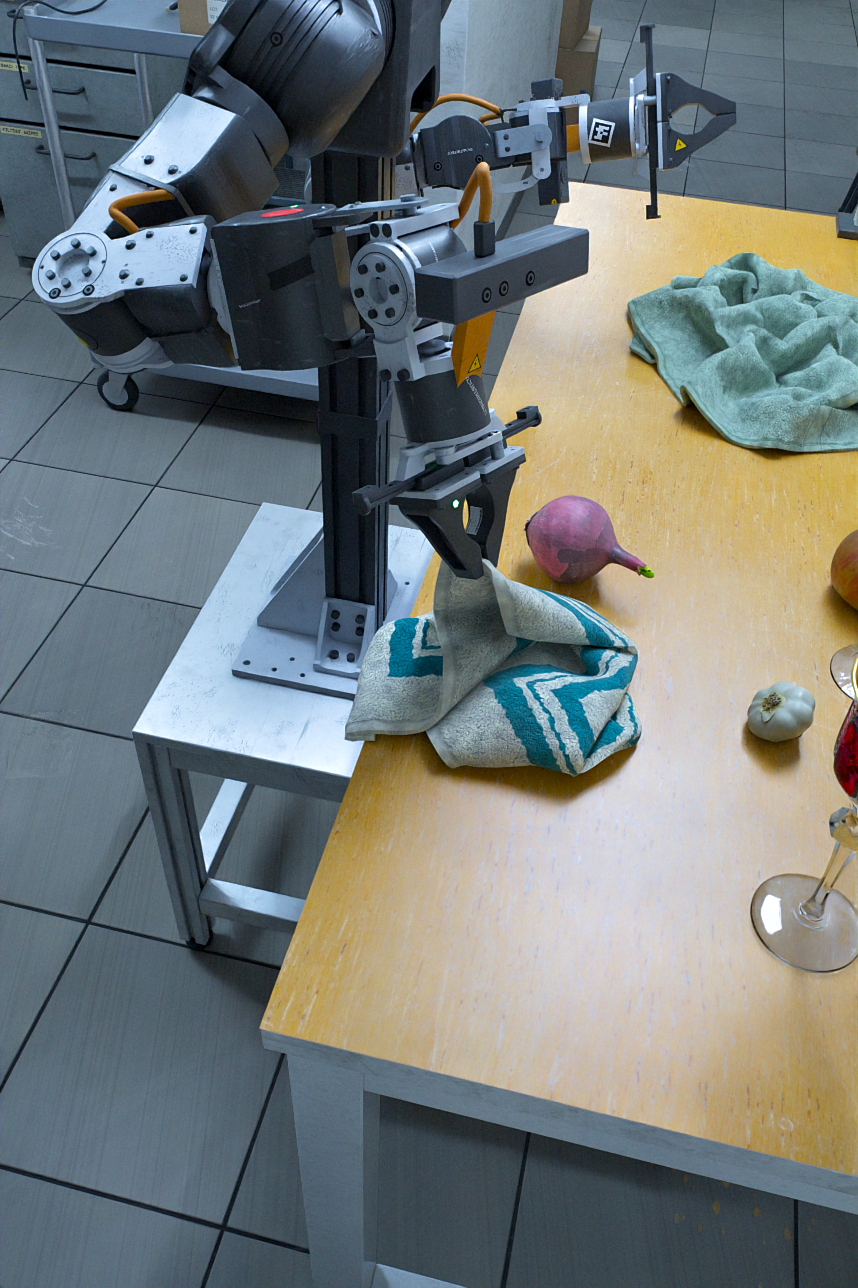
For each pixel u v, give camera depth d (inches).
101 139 103.32
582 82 151.21
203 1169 52.20
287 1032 24.10
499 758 29.14
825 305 47.17
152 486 91.12
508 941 25.98
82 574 82.73
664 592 35.45
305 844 65.95
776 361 44.53
